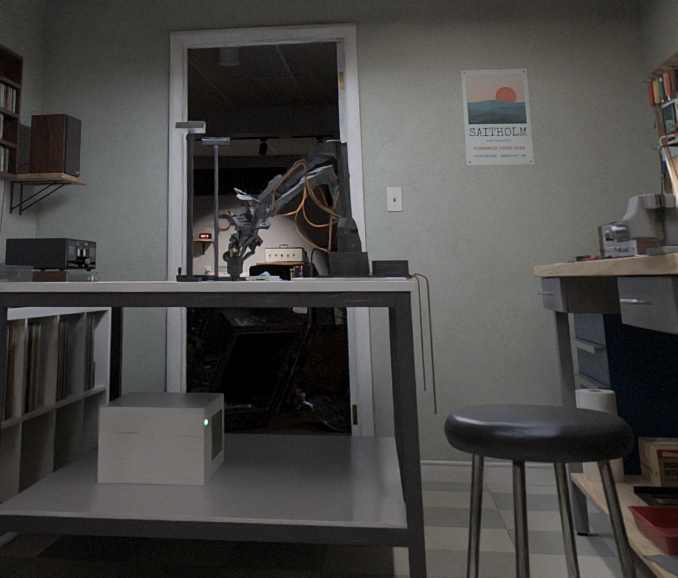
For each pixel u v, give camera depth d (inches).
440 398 166.10
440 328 169.16
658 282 75.99
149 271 181.02
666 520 101.44
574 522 129.03
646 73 174.63
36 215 187.93
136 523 102.02
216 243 163.01
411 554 97.18
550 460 61.55
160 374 175.58
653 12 169.14
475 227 172.70
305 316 390.63
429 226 174.17
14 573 112.68
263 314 214.74
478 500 68.59
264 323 210.96
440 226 173.83
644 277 80.17
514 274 169.39
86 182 183.79
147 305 108.03
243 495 111.13
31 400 138.44
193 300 107.39
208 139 167.48
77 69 194.70
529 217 171.52
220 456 129.43
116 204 185.66
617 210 169.21
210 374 208.01
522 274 169.16
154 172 186.04
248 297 106.55
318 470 125.50
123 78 192.41
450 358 167.55
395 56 183.74
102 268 182.78
